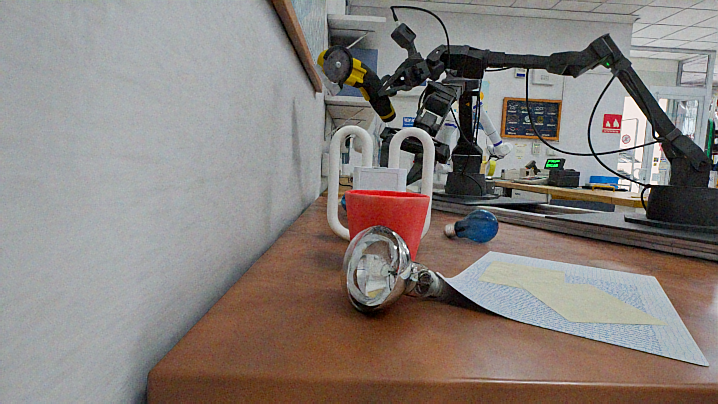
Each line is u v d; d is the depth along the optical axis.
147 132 0.245
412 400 0.238
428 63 0.908
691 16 5.397
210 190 0.360
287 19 0.628
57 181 0.171
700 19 5.482
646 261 0.602
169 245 0.282
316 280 0.424
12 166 0.148
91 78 0.190
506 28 5.491
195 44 0.311
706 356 0.287
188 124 0.305
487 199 1.210
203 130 0.336
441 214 1.074
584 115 5.643
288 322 0.311
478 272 0.487
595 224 0.759
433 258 0.553
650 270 0.545
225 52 0.383
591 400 0.242
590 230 0.802
